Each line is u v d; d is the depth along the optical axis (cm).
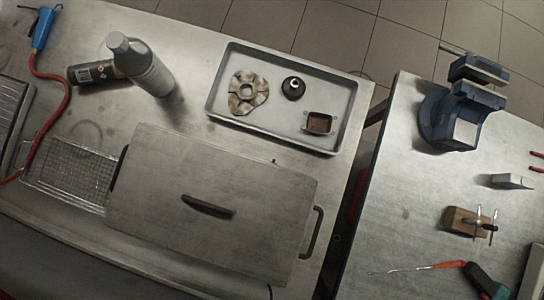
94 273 56.1
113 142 71.7
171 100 73.3
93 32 74.9
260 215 45.2
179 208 45.0
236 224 44.9
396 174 70.5
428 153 71.4
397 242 68.7
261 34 168.7
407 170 70.7
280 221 45.2
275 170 46.0
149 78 59.9
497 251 68.9
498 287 64.5
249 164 46.1
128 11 75.8
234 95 72.8
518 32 174.7
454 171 71.0
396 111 72.4
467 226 66.1
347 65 167.8
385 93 166.5
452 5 174.9
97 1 76.1
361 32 170.5
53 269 50.7
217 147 46.4
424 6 174.0
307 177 46.1
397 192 70.0
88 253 62.6
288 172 46.1
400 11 173.0
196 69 74.4
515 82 170.1
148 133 46.2
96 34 74.9
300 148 72.7
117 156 71.3
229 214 42.3
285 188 45.8
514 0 177.8
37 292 41.4
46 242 60.3
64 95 72.7
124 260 64.5
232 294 66.9
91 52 74.3
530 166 71.1
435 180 70.6
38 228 62.9
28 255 51.2
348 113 71.8
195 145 46.2
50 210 69.2
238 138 72.6
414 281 67.7
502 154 71.9
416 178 70.6
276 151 72.5
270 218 45.2
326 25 170.4
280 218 45.2
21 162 70.4
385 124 72.3
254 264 44.3
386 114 74.3
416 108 72.6
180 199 45.2
